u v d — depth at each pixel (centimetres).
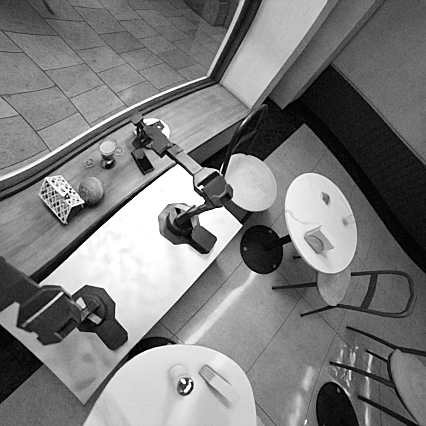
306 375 151.4
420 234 268.4
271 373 142.9
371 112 226.9
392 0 176.0
